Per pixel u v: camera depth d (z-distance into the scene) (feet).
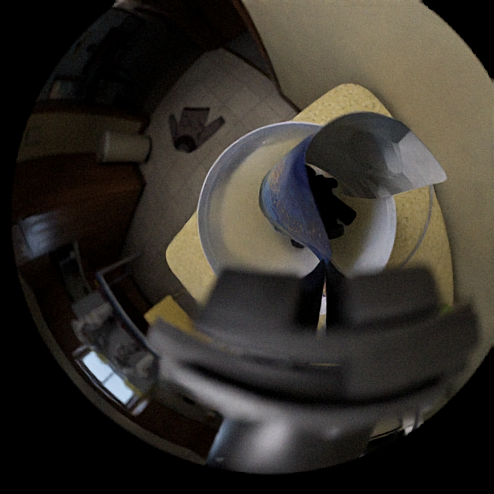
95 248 3.608
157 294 5.827
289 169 0.287
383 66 0.495
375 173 0.343
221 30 2.266
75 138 1.696
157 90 3.742
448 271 0.785
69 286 2.842
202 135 3.654
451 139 0.396
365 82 0.772
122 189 3.473
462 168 0.406
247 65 2.997
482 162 0.217
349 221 0.619
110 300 2.958
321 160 0.568
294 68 1.452
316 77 1.285
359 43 0.467
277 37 0.991
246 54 2.910
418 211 0.828
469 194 0.412
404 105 0.611
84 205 2.198
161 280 5.397
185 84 3.476
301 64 1.250
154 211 4.644
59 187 1.349
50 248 1.167
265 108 3.188
